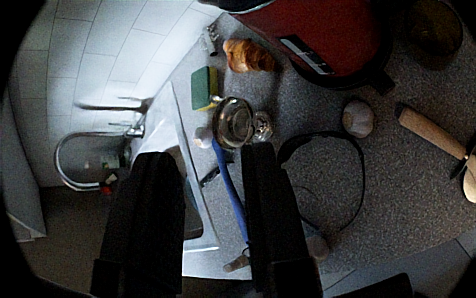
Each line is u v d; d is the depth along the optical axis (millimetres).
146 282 50
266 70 383
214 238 519
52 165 800
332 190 329
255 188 62
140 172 66
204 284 1527
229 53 380
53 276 775
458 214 191
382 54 248
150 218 58
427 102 225
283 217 54
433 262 305
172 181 85
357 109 259
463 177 185
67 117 576
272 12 155
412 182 245
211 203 524
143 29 432
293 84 368
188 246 608
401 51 242
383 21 238
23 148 564
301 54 226
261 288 63
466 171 181
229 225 486
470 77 172
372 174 286
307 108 353
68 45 348
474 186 172
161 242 63
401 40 239
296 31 180
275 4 145
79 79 466
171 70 624
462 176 191
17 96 354
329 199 333
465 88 180
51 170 838
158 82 652
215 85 485
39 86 389
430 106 223
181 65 596
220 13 479
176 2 398
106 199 1090
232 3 155
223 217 498
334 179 327
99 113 654
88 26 338
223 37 478
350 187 309
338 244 320
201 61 533
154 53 526
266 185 61
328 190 334
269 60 369
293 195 59
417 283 322
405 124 233
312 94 346
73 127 643
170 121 686
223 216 498
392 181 266
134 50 482
